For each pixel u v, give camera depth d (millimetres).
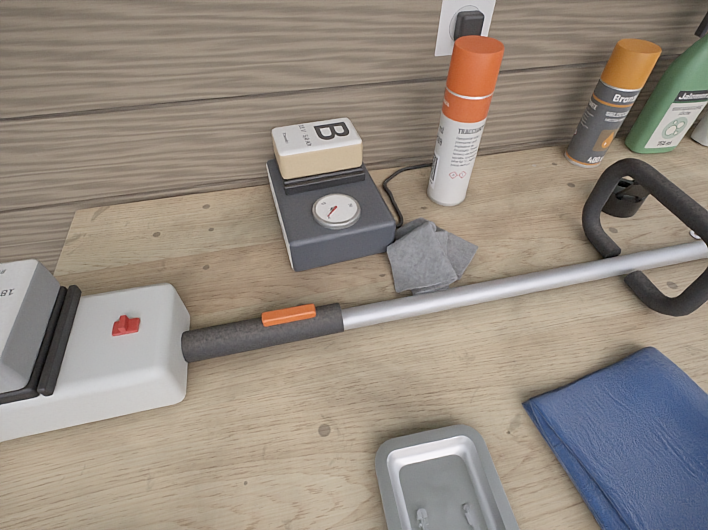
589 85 709
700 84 651
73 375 363
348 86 617
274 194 574
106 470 378
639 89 618
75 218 612
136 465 381
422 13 553
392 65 598
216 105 579
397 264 540
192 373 445
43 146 564
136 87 536
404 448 377
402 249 536
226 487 370
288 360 457
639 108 778
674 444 389
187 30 502
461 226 612
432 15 558
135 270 544
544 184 686
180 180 655
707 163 735
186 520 352
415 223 567
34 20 459
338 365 454
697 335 487
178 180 655
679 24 662
